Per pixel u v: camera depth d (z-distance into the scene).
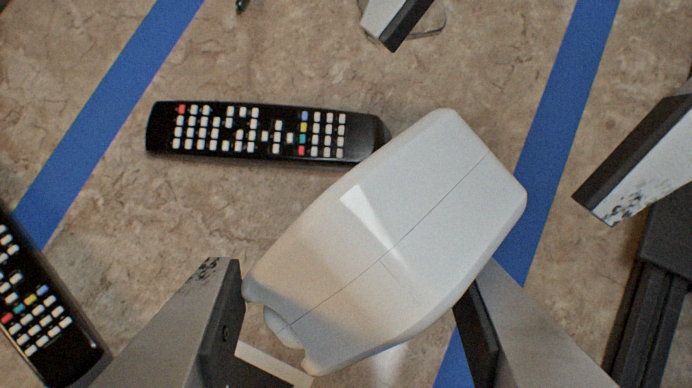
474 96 0.429
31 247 0.363
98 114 0.411
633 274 0.386
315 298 0.102
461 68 0.436
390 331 0.092
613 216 0.109
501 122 0.424
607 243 0.400
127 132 0.408
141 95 0.417
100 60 0.424
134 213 0.390
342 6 0.447
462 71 0.435
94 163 0.400
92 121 0.409
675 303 0.359
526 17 0.453
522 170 0.413
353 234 0.090
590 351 0.377
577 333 0.380
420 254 0.091
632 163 0.107
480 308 0.104
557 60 0.442
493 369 0.096
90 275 0.377
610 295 0.389
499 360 0.094
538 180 0.411
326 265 0.094
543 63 0.441
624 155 0.112
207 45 0.432
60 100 0.413
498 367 0.095
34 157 0.399
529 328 0.097
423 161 0.102
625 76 0.441
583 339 0.379
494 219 0.104
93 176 0.397
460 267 0.093
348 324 0.099
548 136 0.422
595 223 0.404
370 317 0.093
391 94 0.426
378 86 0.428
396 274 0.090
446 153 0.106
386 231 0.090
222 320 0.104
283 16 0.442
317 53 0.434
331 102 0.422
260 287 0.114
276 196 0.399
